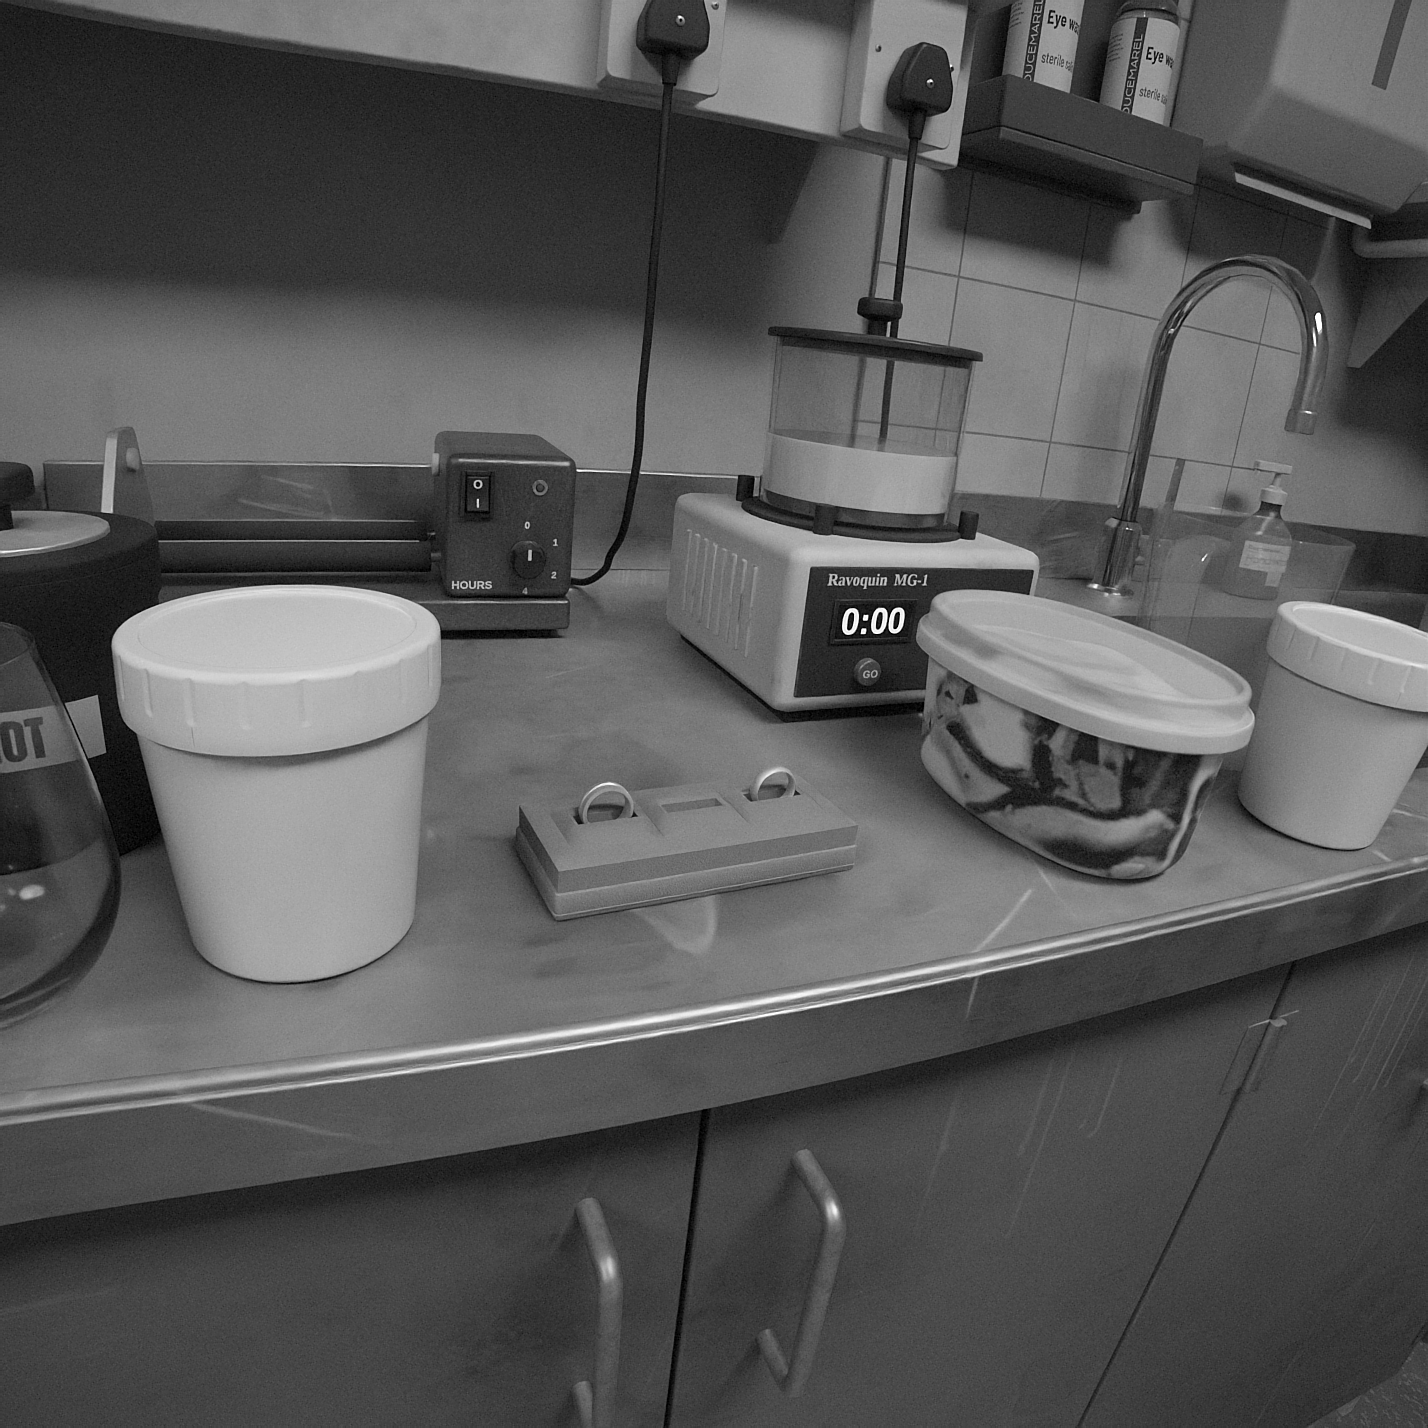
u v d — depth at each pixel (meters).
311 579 0.628
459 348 0.756
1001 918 0.374
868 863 0.406
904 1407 0.524
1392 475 1.247
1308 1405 0.881
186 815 0.261
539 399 0.796
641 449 0.644
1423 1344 1.120
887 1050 0.335
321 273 0.695
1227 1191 0.573
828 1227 0.358
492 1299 0.355
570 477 0.608
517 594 0.627
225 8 0.483
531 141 0.713
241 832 0.261
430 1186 0.320
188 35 0.492
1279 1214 0.629
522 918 0.341
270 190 0.658
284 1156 0.258
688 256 0.794
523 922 0.339
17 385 0.643
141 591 0.330
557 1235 0.353
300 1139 0.257
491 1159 0.326
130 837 0.343
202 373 0.689
